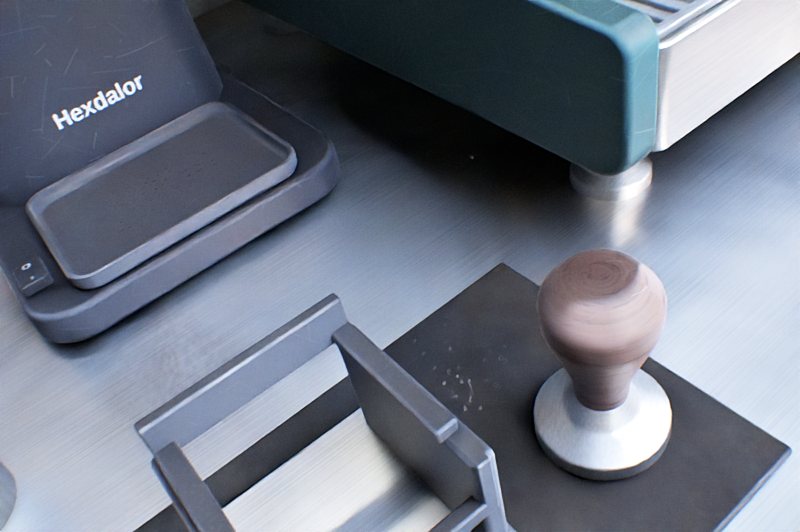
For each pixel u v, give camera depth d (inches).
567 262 10.68
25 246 18.08
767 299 14.19
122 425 14.90
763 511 11.23
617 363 10.28
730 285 14.62
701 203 16.49
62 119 18.75
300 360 11.23
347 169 19.98
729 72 13.70
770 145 17.49
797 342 13.35
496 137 19.78
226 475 13.34
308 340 11.14
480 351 14.35
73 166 19.42
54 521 13.50
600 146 13.13
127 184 18.96
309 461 12.96
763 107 18.62
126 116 19.68
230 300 17.04
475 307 15.21
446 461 10.32
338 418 13.82
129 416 15.04
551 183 17.96
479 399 13.54
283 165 17.72
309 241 18.06
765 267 14.78
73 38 18.10
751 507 11.32
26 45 17.54
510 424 13.03
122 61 19.06
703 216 16.18
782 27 14.17
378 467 12.62
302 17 20.04
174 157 19.49
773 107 18.55
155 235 17.12
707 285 14.73
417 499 12.04
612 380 10.84
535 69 13.43
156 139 20.17
